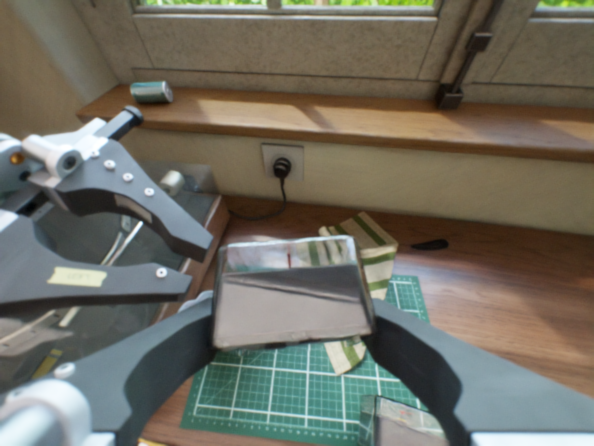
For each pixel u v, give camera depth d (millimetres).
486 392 62
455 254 438
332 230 470
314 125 368
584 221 455
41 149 105
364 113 388
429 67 374
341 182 481
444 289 397
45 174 112
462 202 469
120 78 483
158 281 110
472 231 470
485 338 349
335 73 404
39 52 370
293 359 334
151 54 430
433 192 461
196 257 140
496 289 395
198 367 104
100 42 434
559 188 407
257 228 487
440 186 446
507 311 372
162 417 300
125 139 487
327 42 371
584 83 357
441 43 348
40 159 106
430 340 86
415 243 455
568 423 53
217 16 369
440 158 399
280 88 445
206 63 427
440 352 79
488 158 384
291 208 519
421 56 365
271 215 501
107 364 72
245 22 368
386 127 360
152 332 91
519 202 445
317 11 352
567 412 56
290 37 374
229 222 498
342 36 361
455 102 378
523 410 56
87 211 129
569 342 343
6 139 104
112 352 79
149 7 384
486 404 58
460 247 447
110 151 129
